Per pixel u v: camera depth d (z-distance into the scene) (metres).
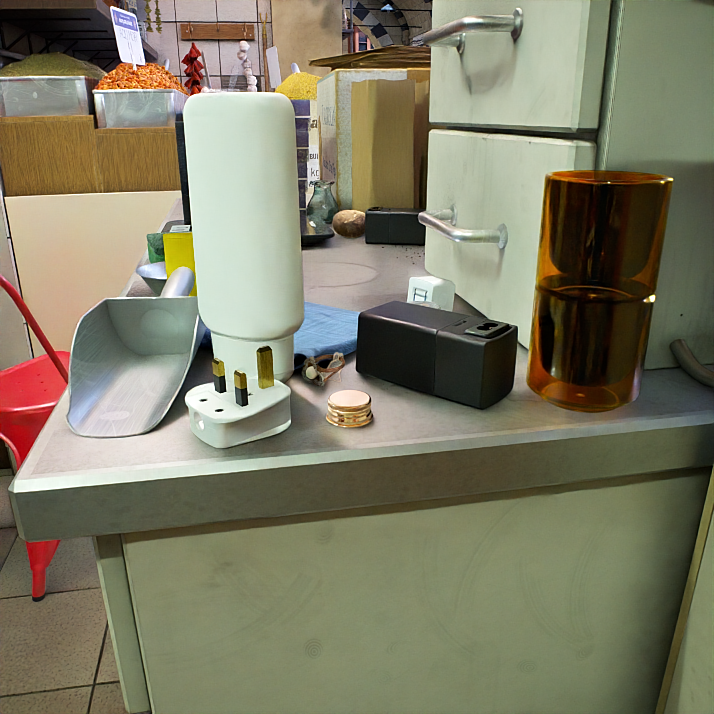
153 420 0.355
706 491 0.395
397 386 0.403
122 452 0.325
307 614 0.370
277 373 0.382
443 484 0.341
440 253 0.618
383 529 0.359
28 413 1.461
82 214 1.782
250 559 0.349
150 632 0.354
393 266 0.717
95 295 1.866
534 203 0.417
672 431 0.358
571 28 0.356
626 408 0.371
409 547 0.366
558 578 0.397
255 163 0.334
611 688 0.443
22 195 1.754
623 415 0.362
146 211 1.812
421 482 0.338
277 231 0.347
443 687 0.411
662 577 0.414
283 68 3.267
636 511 0.389
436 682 0.409
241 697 0.383
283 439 0.338
